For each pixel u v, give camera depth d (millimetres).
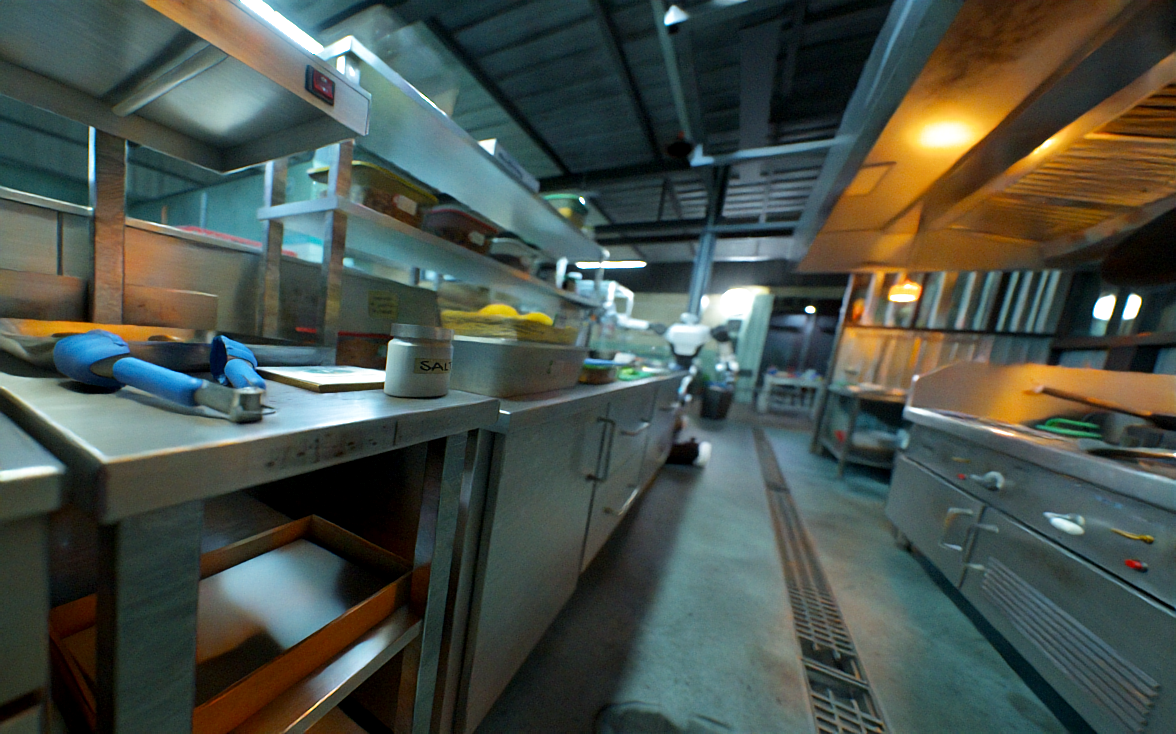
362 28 1906
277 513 544
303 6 2023
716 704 689
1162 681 523
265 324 685
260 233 2529
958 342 2400
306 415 229
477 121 2916
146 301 563
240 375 243
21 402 202
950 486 1074
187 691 197
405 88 625
